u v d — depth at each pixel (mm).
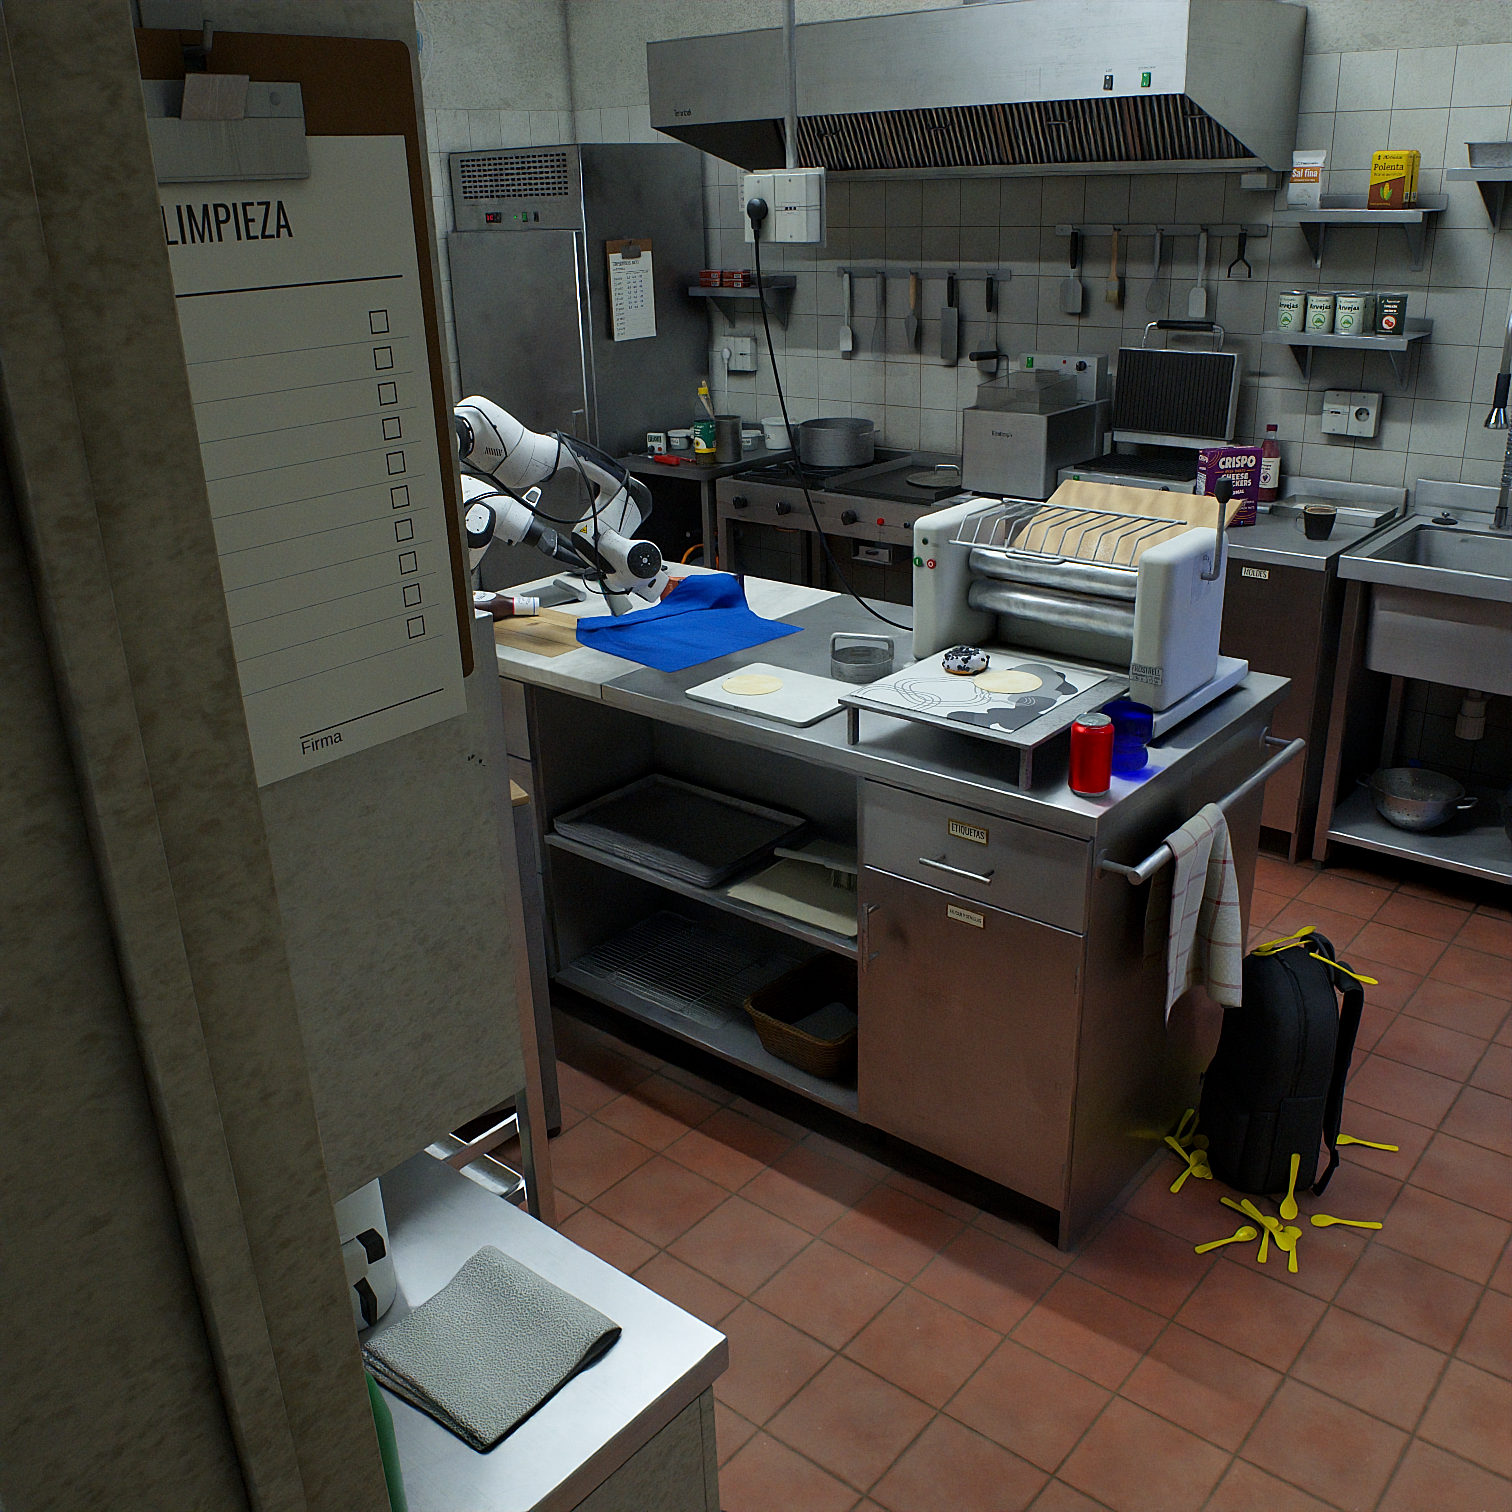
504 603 3232
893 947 2546
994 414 4207
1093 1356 2302
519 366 5183
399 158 678
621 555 2683
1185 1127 2851
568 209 4849
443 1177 1381
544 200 4909
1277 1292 2418
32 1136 439
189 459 430
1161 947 2421
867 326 4988
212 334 626
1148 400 4244
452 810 819
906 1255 2539
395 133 675
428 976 833
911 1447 2145
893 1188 2712
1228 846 2407
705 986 3197
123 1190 468
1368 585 3601
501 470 2562
